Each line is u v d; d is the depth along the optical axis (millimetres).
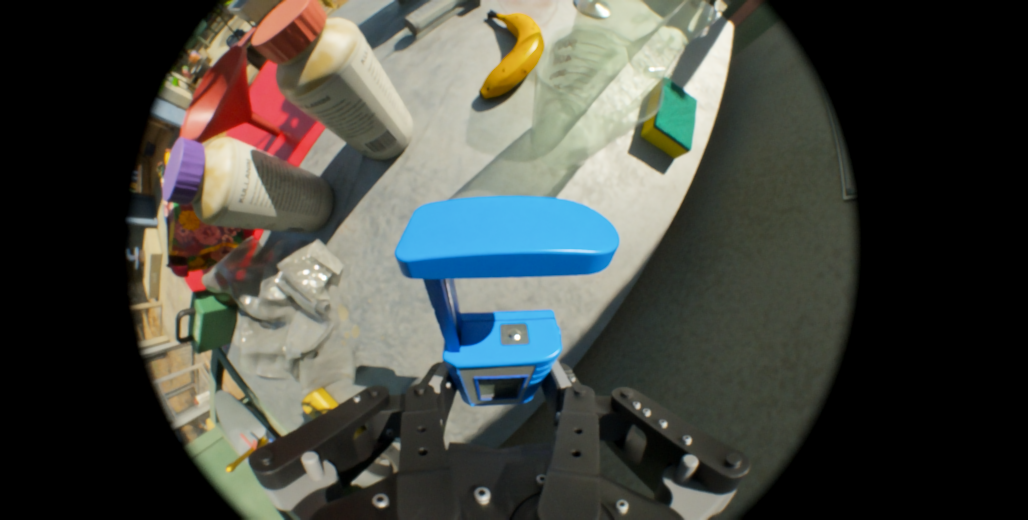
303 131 236
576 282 239
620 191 242
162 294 1037
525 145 241
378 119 169
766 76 197
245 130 235
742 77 285
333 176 238
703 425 119
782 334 97
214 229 182
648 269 344
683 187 243
